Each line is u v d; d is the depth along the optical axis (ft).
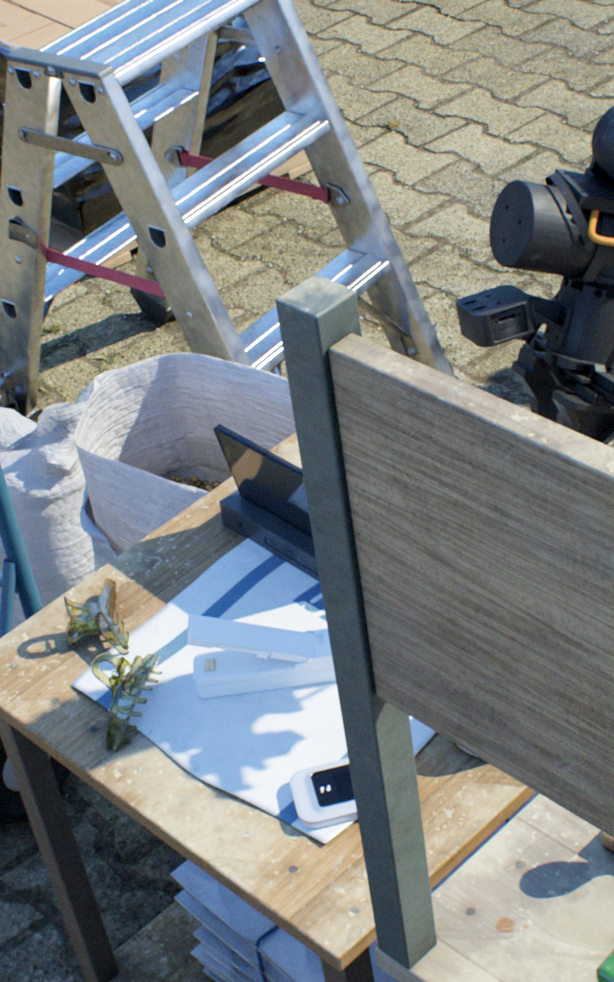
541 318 4.080
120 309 11.306
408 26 14.341
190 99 9.635
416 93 13.299
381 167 12.421
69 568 7.837
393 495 2.896
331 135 9.211
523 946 3.822
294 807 4.407
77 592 5.190
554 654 2.794
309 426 2.950
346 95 13.420
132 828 7.757
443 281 11.075
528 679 2.886
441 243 11.465
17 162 8.877
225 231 11.946
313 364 2.844
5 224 9.256
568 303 4.110
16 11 11.686
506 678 2.933
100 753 4.649
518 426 2.586
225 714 4.700
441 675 3.081
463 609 2.920
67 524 7.742
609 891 3.911
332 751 4.547
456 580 2.890
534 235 3.921
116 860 7.628
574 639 2.732
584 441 2.537
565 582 2.673
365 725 3.356
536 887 3.949
